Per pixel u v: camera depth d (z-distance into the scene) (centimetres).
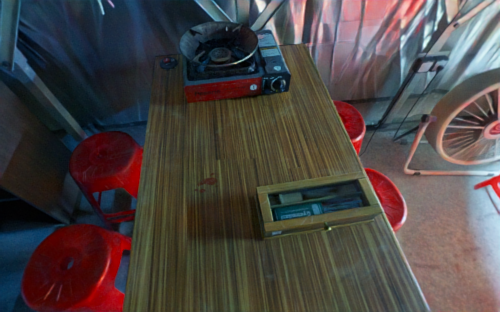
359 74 172.5
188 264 59.1
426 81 206.6
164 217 65.8
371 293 55.0
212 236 62.7
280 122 84.1
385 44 157.7
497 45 212.5
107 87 159.5
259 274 57.6
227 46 96.0
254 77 84.0
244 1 95.8
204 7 95.4
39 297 80.7
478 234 135.0
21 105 112.4
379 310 53.2
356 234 62.4
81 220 143.1
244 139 80.2
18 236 138.4
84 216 144.4
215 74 84.7
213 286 56.3
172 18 131.8
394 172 157.8
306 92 92.4
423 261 127.7
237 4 96.4
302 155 76.3
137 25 132.5
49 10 120.6
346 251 60.2
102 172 107.2
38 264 86.4
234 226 64.1
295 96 91.2
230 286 56.3
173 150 78.2
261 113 86.6
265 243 61.6
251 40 89.2
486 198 146.8
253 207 67.0
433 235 135.1
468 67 216.1
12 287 123.9
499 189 135.7
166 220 65.3
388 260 58.9
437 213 142.1
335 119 84.5
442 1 188.8
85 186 106.7
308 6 244.9
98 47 138.0
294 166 74.1
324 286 56.0
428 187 151.5
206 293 55.6
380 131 175.9
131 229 139.6
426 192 149.6
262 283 56.5
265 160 75.5
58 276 84.2
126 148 114.2
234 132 82.0
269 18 100.6
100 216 126.6
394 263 58.5
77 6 120.6
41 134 122.4
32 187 113.3
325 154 76.4
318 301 54.3
